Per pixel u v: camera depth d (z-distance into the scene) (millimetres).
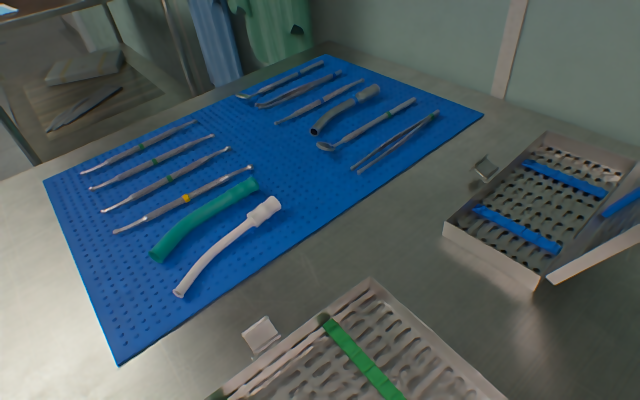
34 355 297
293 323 293
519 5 475
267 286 321
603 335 261
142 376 275
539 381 244
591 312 274
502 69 533
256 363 258
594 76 451
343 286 313
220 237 365
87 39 3195
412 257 327
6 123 1024
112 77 1566
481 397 239
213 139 494
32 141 1244
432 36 599
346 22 734
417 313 288
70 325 313
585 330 265
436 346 262
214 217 385
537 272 302
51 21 4462
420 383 249
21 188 466
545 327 269
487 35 528
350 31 737
